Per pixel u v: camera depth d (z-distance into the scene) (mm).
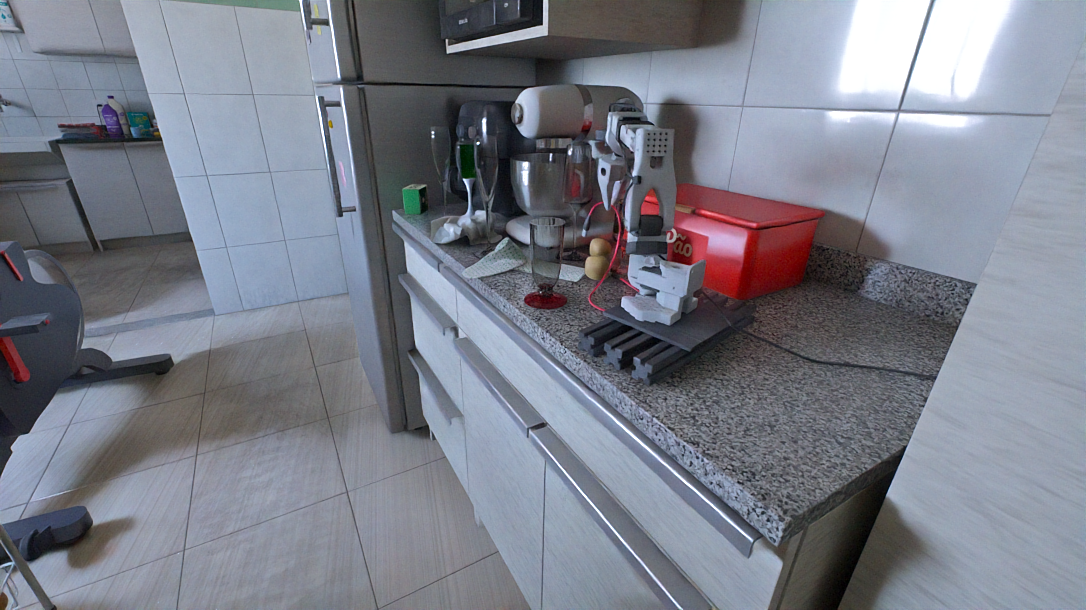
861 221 845
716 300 748
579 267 958
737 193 984
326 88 1501
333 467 1679
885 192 803
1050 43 609
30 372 1605
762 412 532
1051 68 612
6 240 3573
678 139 1172
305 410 1977
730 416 525
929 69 720
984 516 372
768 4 913
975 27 667
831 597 561
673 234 917
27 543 1262
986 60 663
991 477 363
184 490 1575
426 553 1370
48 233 3675
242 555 1357
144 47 2237
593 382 615
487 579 1299
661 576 567
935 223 751
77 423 1886
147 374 2214
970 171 702
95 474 1636
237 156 2572
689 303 678
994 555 371
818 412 534
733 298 829
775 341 688
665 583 559
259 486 1594
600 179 844
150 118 4086
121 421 1900
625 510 656
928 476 401
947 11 689
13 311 1573
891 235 808
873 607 467
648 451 526
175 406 1994
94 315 2783
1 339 1472
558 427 788
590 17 919
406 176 1458
